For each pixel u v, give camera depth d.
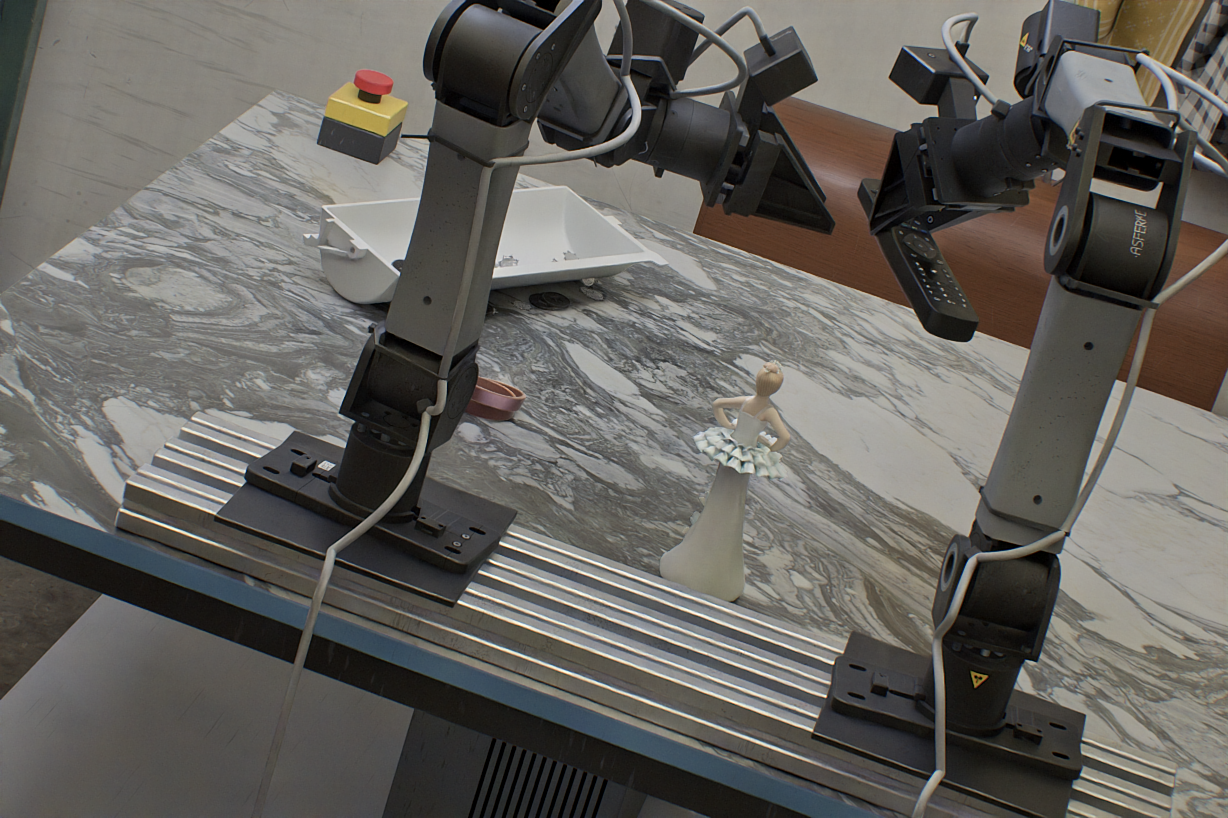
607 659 2.374
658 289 3.221
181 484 2.439
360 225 3.024
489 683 2.389
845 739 2.340
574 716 2.381
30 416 2.569
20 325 2.724
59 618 3.847
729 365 3.084
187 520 2.419
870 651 2.485
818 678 2.433
